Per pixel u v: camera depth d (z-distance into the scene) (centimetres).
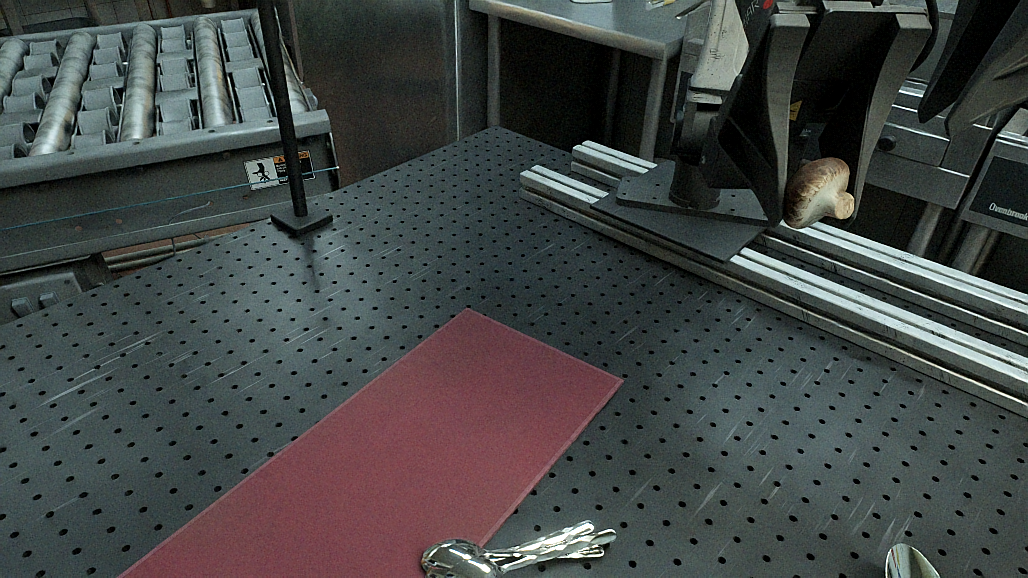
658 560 55.9
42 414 66.9
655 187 95.8
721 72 80.5
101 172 135.9
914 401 71.4
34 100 160.3
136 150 131.8
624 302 83.7
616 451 64.9
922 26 40.7
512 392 70.2
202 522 57.2
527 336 77.4
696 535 57.9
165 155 134.0
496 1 188.7
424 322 79.6
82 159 129.3
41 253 135.8
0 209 133.3
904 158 143.8
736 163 47.3
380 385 70.5
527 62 226.3
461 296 83.8
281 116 87.3
